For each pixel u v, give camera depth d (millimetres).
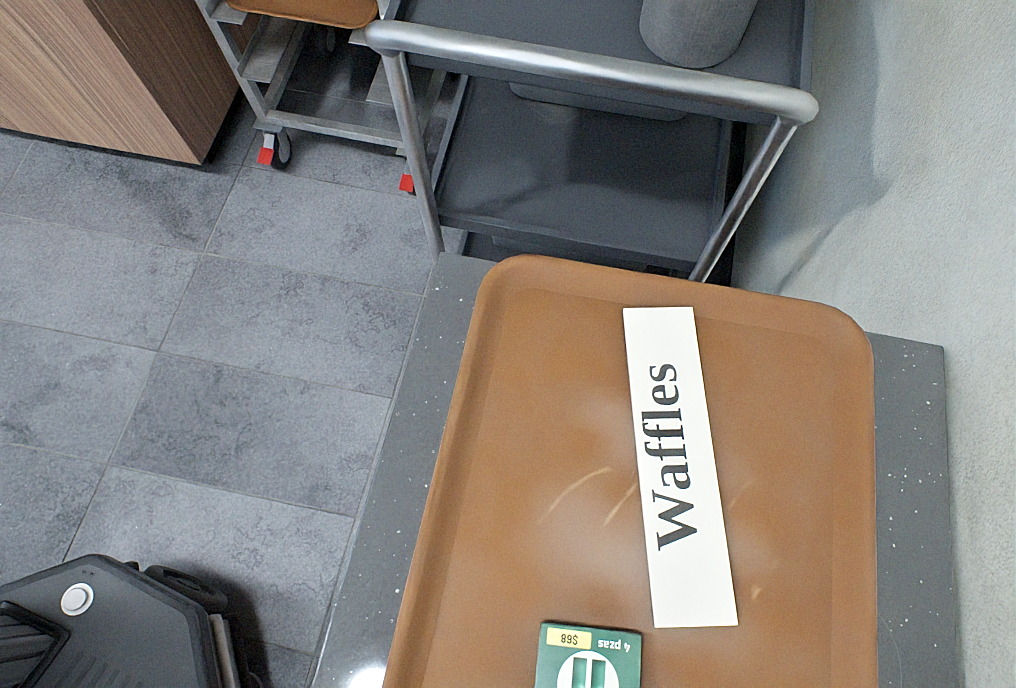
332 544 1345
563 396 489
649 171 1063
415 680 415
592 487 464
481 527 452
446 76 1757
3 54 1337
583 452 473
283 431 1431
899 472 542
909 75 795
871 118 886
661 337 502
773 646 427
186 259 1587
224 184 1669
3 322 1518
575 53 588
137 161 1691
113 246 1597
